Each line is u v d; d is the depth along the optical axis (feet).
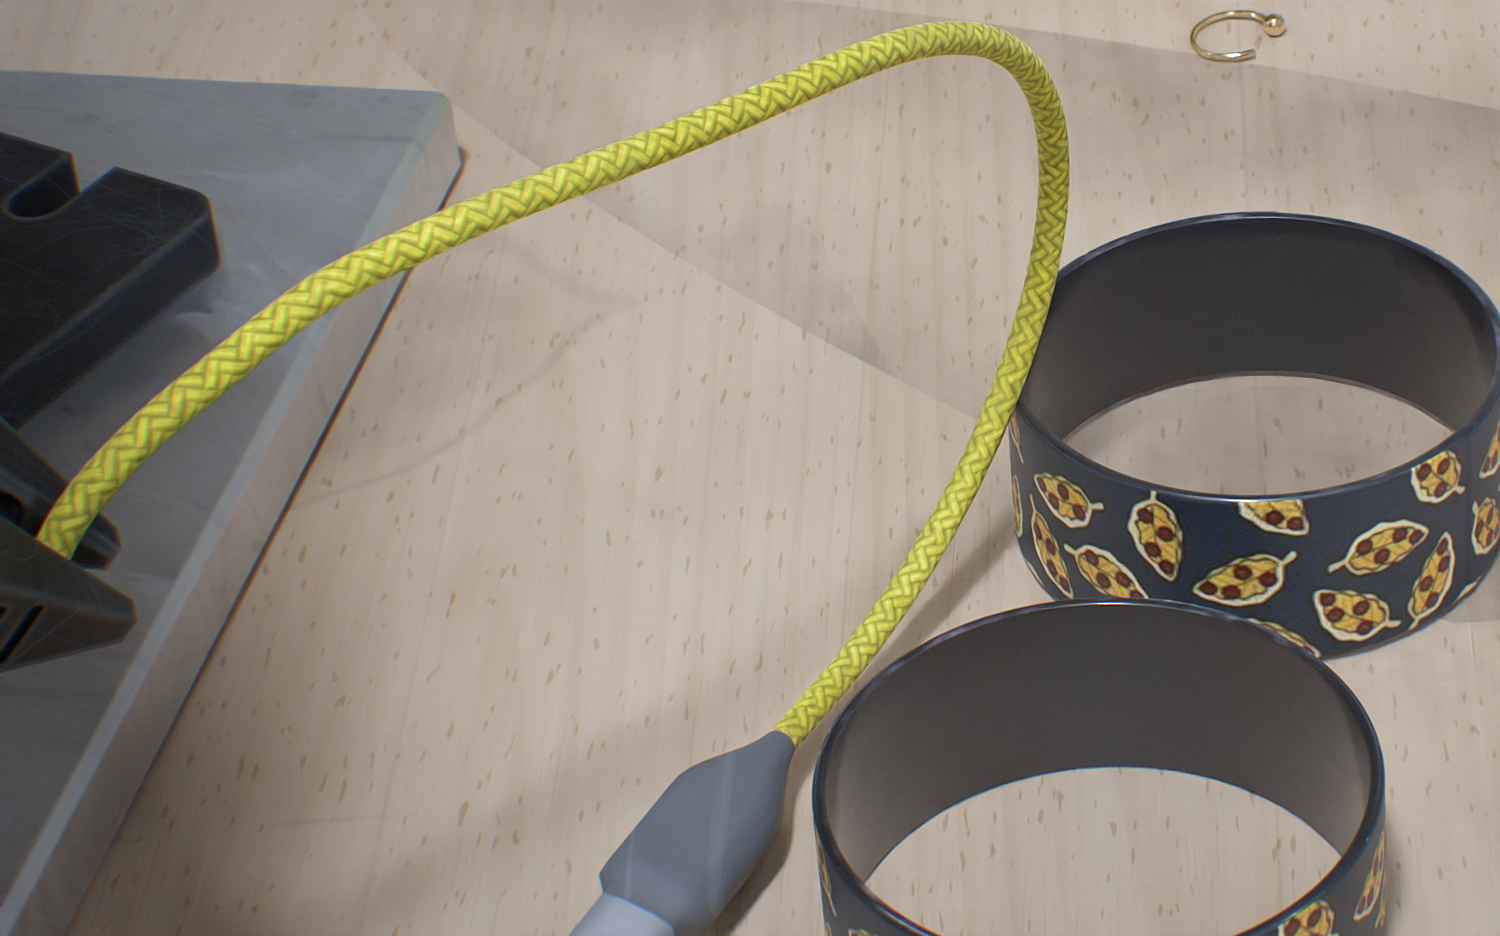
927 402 1.911
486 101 2.141
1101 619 1.657
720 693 1.750
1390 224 2.013
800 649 1.771
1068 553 1.758
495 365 1.950
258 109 2.052
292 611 1.807
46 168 1.961
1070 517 1.745
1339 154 2.065
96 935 1.646
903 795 1.660
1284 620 1.730
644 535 1.840
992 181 2.059
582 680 1.761
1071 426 1.879
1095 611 1.655
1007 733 1.681
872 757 1.631
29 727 1.676
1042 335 1.832
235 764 1.727
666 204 2.055
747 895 1.648
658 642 1.779
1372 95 2.108
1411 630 1.763
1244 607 1.727
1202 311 1.891
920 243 2.017
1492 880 1.636
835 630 1.780
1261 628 1.635
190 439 1.831
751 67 2.157
